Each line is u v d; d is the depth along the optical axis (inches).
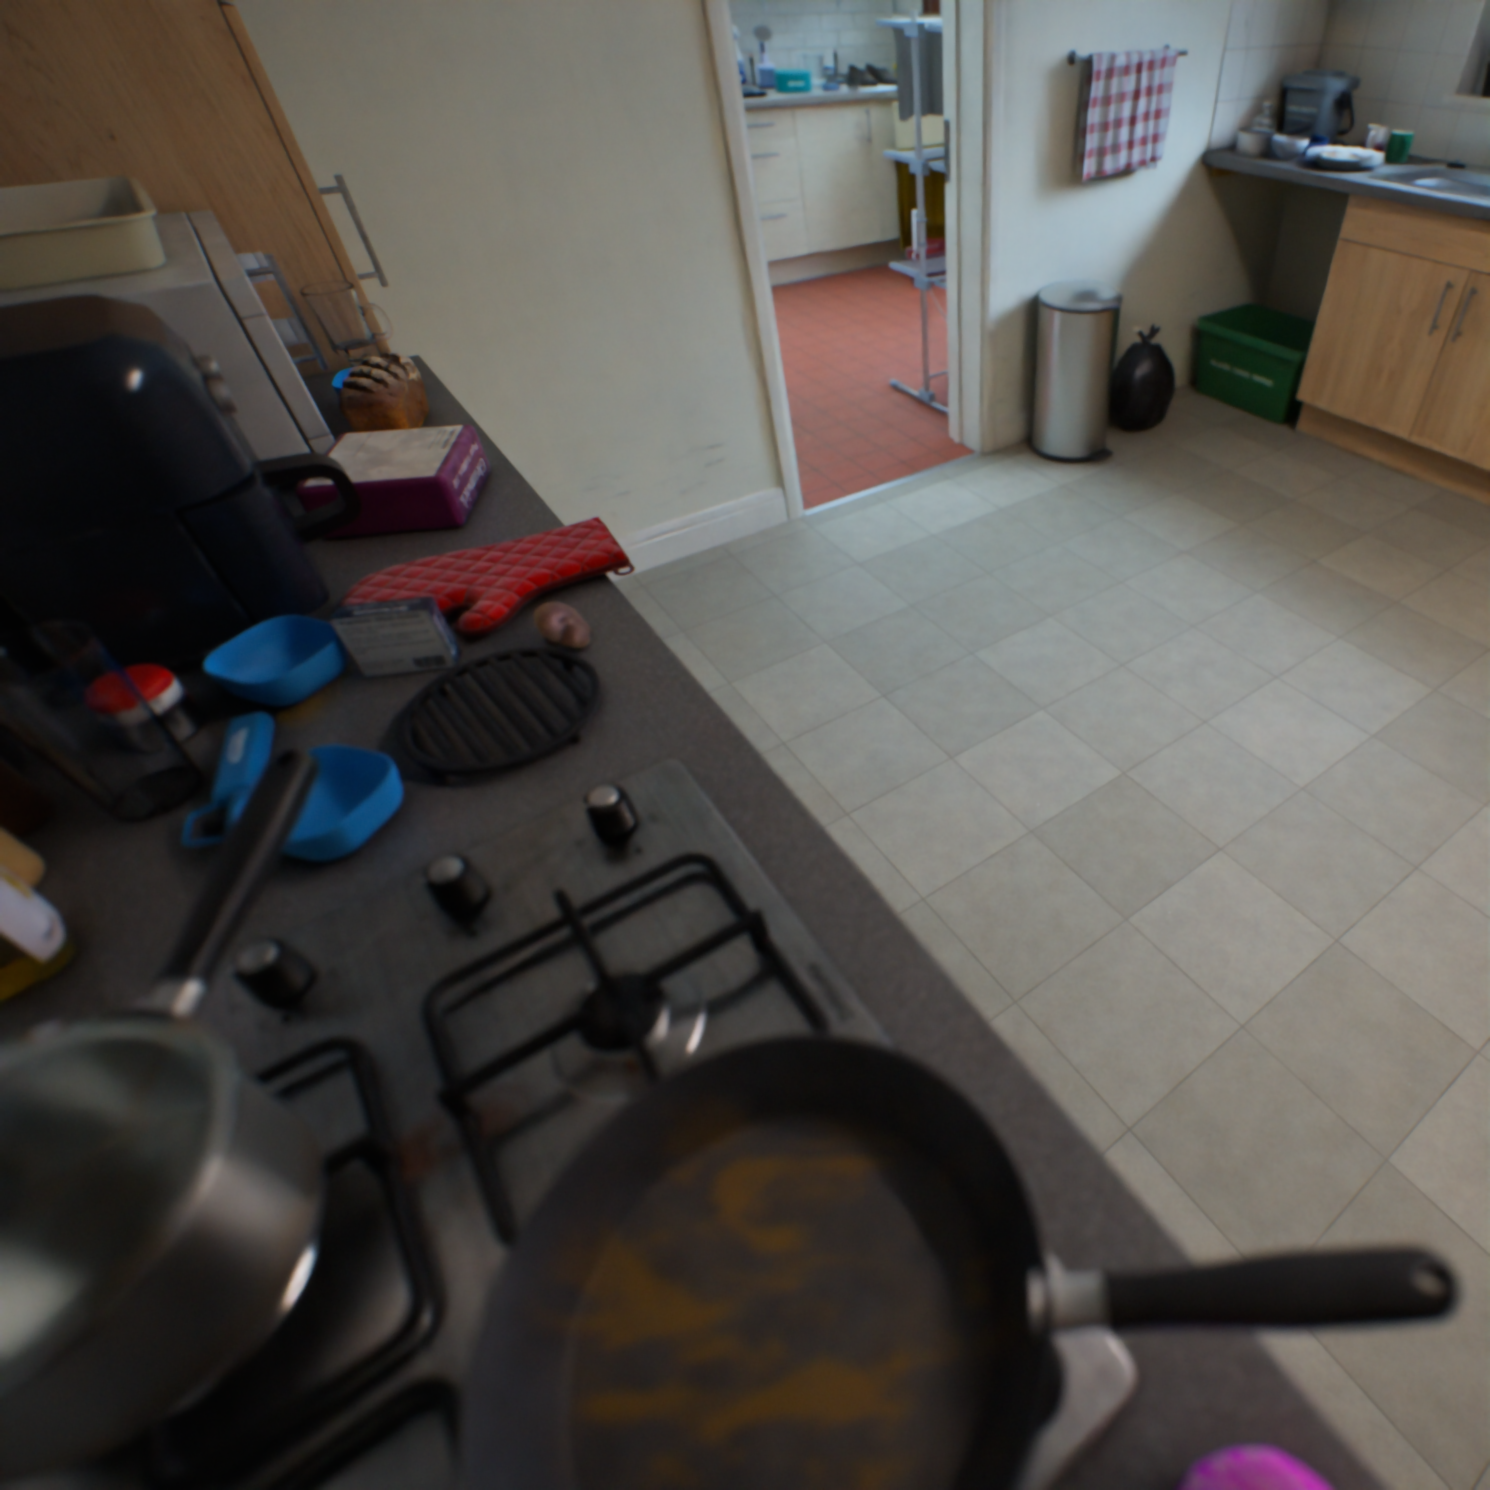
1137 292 133.36
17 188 42.71
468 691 33.24
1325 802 77.90
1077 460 128.34
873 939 25.13
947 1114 18.14
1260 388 139.49
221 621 33.33
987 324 118.01
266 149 50.30
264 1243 16.15
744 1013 23.08
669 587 102.73
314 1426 16.57
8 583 28.84
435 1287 18.31
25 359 27.22
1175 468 127.97
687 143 83.96
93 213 44.58
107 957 24.42
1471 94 119.78
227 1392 16.95
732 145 85.99
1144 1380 17.46
